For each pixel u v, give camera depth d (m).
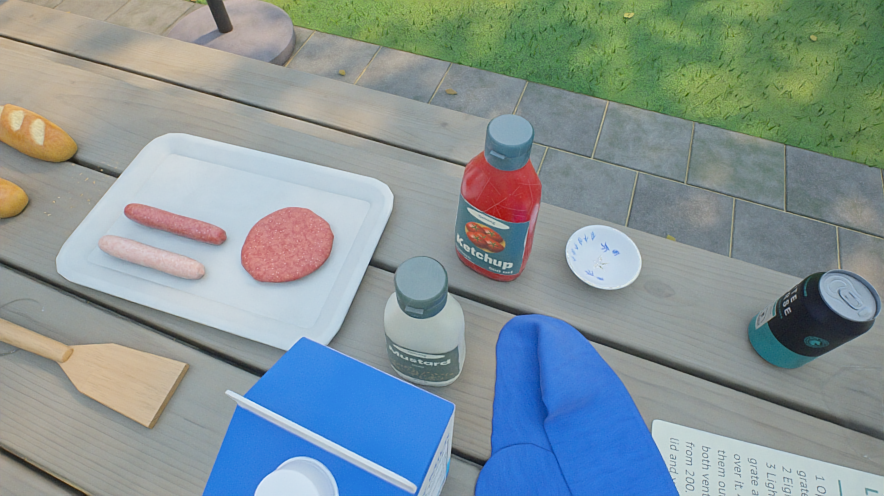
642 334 0.472
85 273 0.502
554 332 0.453
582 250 0.509
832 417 0.434
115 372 0.449
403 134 1.033
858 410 0.430
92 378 0.446
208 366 0.461
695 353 0.461
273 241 0.518
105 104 0.659
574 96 1.740
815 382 0.444
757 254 1.380
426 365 0.391
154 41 1.221
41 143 0.581
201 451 0.420
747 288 0.497
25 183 0.586
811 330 0.390
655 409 0.434
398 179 0.580
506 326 0.475
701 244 1.400
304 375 0.216
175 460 0.417
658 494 0.393
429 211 0.555
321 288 0.499
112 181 0.585
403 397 0.216
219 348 0.471
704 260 0.515
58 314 0.492
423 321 0.333
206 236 0.516
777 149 1.591
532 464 0.407
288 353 0.225
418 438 0.199
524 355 0.460
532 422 0.428
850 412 0.429
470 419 0.432
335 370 0.221
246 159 0.585
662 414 0.432
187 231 0.518
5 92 0.677
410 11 2.024
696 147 1.600
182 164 0.592
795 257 1.373
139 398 0.436
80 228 0.531
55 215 0.559
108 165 0.598
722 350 0.462
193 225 0.518
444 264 0.517
